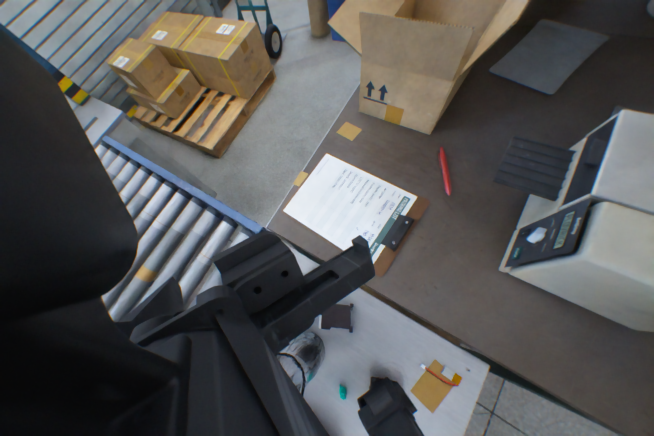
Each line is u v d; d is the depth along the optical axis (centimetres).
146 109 219.6
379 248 50.4
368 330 46.1
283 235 57.4
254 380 5.1
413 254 48.8
